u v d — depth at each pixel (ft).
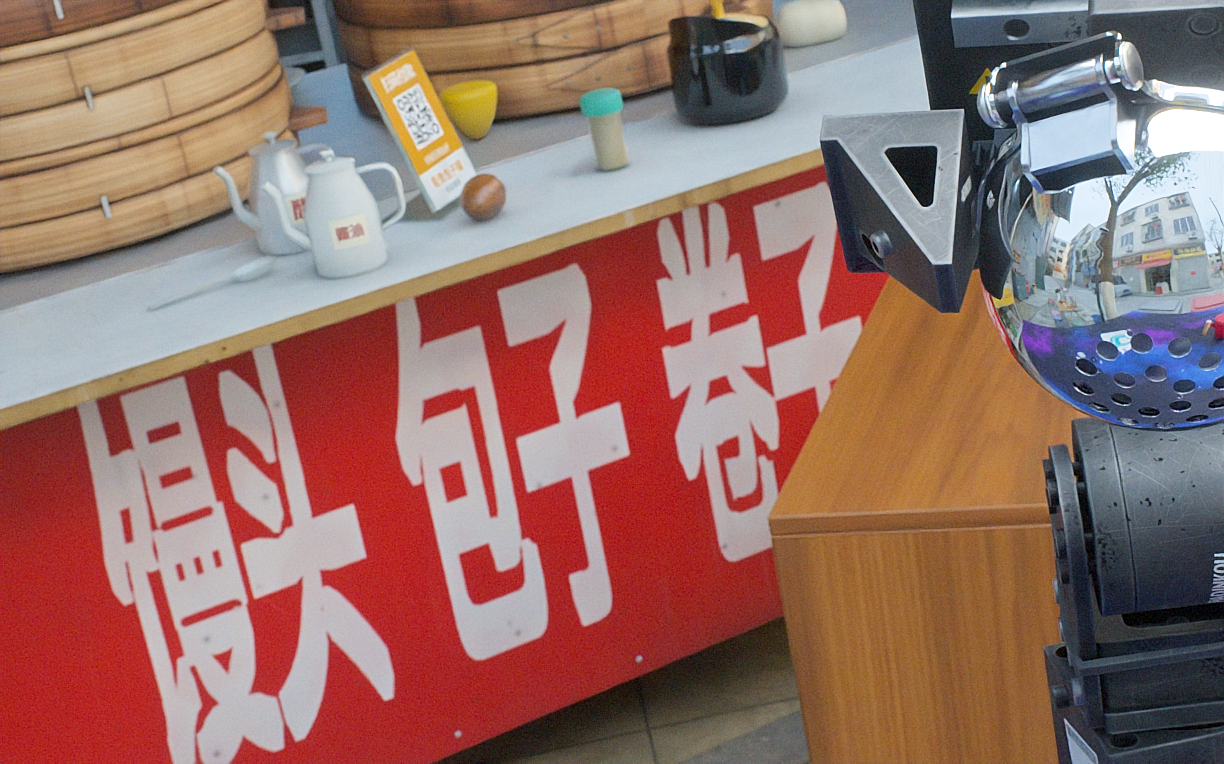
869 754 6.525
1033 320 1.603
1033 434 6.544
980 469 6.381
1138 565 2.520
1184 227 1.537
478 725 8.545
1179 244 1.537
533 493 8.436
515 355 8.274
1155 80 1.575
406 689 8.368
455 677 8.453
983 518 6.162
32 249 7.676
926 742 6.464
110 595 7.756
